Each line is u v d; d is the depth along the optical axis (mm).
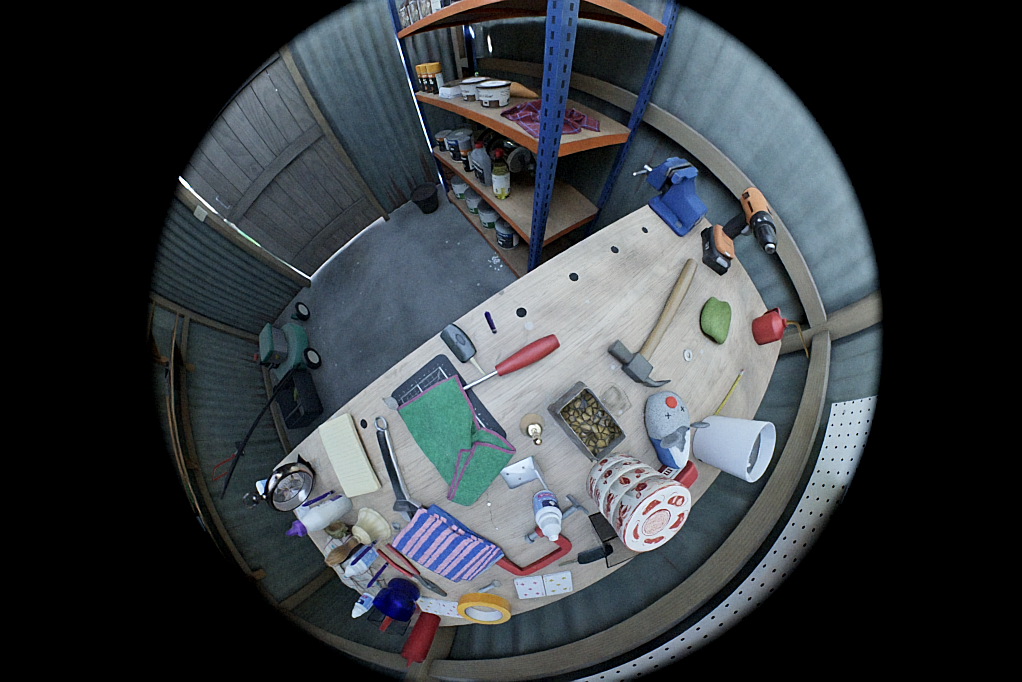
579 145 421
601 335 349
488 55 520
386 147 988
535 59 432
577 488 288
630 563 273
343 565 199
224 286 603
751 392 310
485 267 1359
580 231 1186
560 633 136
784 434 203
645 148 507
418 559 230
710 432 259
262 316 1133
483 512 279
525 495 287
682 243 401
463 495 269
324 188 922
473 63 564
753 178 244
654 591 153
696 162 381
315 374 1189
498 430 312
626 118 456
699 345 342
